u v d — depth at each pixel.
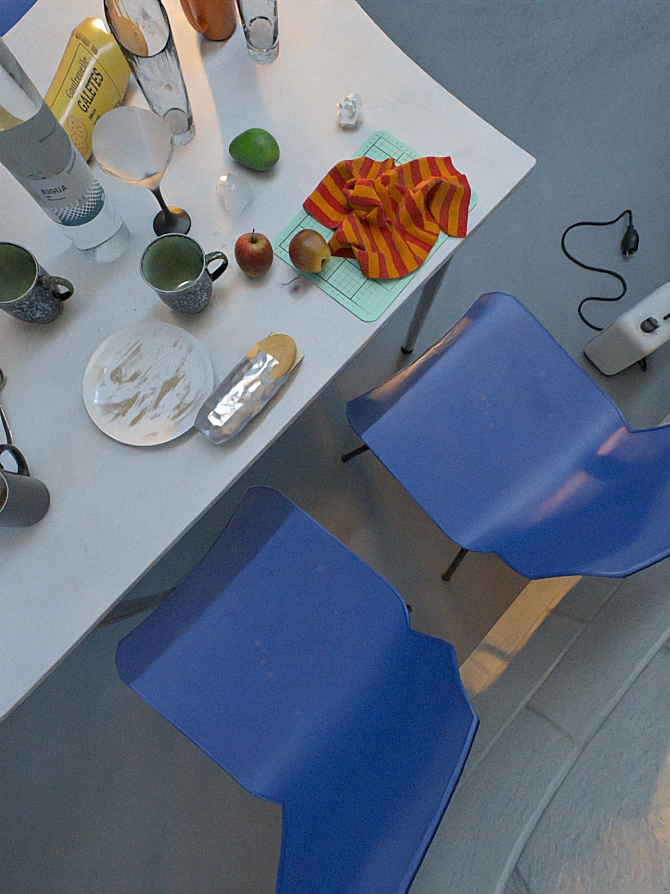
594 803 0.666
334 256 0.751
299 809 0.776
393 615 0.894
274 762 0.858
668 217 1.570
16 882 1.257
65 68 0.748
